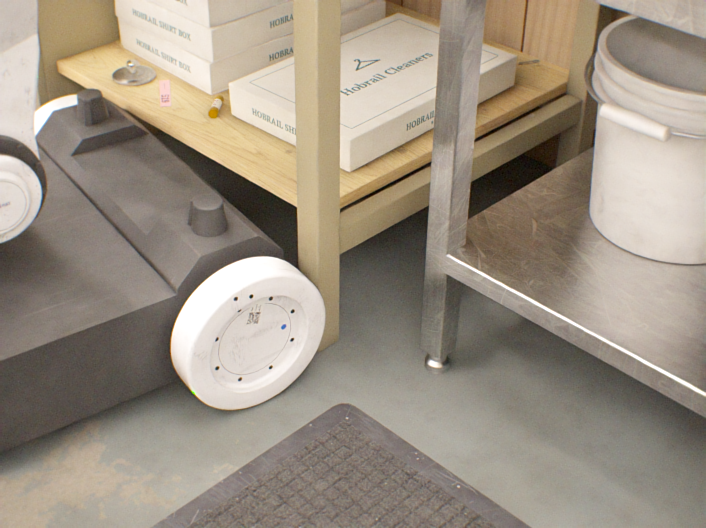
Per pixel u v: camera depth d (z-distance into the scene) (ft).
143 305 4.246
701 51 4.572
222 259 4.357
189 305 4.256
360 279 5.359
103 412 4.553
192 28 5.392
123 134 5.153
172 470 4.290
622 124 4.022
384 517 4.086
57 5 5.685
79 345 4.143
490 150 5.248
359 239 4.777
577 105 5.676
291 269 4.393
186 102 5.448
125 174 4.917
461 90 3.980
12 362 3.998
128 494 4.183
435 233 4.389
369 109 5.028
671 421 4.569
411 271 5.422
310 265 4.655
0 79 4.057
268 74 5.313
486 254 4.398
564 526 4.091
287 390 4.685
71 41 5.839
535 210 4.677
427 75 5.335
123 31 5.883
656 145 4.087
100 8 5.884
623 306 4.129
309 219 4.523
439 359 4.711
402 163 4.987
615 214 4.394
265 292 4.291
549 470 4.326
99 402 4.341
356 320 5.092
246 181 6.104
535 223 4.593
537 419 4.565
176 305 4.332
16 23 3.942
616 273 4.305
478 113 5.406
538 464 4.352
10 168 4.118
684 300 4.167
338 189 4.496
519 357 4.893
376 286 5.314
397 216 4.914
